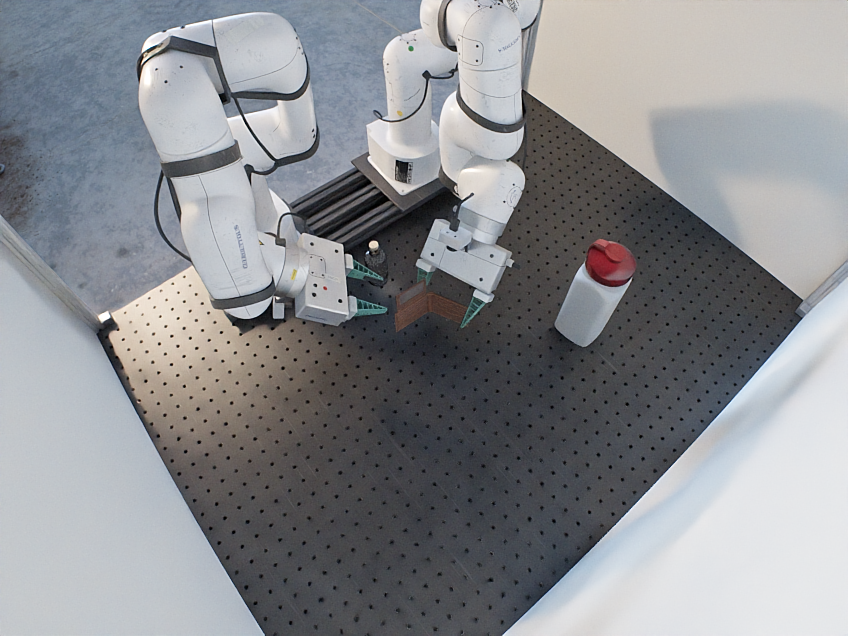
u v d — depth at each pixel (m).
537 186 1.091
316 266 0.730
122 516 0.507
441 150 0.765
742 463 0.430
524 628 0.597
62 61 2.818
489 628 0.685
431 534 0.759
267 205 0.841
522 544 0.741
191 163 0.511
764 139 0.845
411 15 2.975
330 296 0.717
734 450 0.503
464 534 0.748
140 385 0.862
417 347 0.901
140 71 0.502
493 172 0.740
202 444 0.813
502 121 0.664
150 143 2.428
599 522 0.755
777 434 0.410
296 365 0.883
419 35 0.828
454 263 0.808
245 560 0.727
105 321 0.908
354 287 0.962
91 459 0.526
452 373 0.877
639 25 0.911
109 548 0.432
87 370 0.718
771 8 0.713
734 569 0.253
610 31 0.968
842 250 0.833
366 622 0.688
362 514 0.762
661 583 0.335
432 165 1.013
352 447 0.813
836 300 0.731
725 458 0.507
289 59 0.557
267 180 2.292
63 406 0.544
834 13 0.647
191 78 0.481
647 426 0.829
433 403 0.850
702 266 0.990
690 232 1.032
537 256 0.999
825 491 0.236
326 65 2.722
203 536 0.734
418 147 0.982
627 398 0.854
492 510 0.765
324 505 0.768
